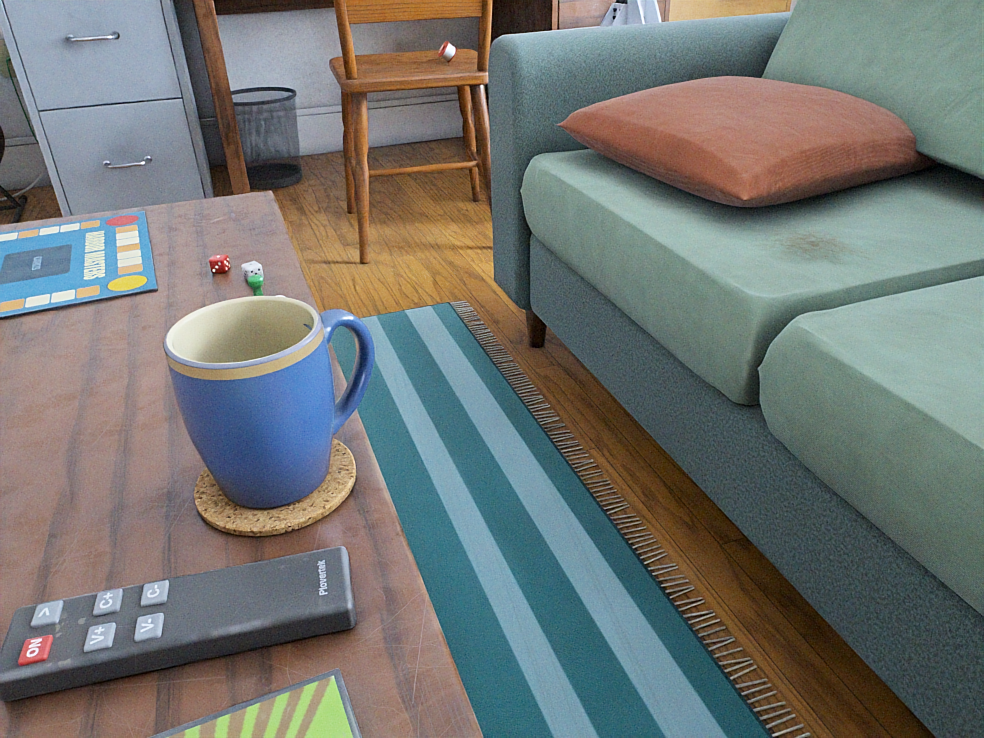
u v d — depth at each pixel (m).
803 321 0.745
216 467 0.433
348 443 0.520
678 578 1.023
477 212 2.314
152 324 0.684
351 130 2.185
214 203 0.977
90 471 0.501
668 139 1.045
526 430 1.317
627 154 1.116
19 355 0.641
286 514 0.450
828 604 0.782
